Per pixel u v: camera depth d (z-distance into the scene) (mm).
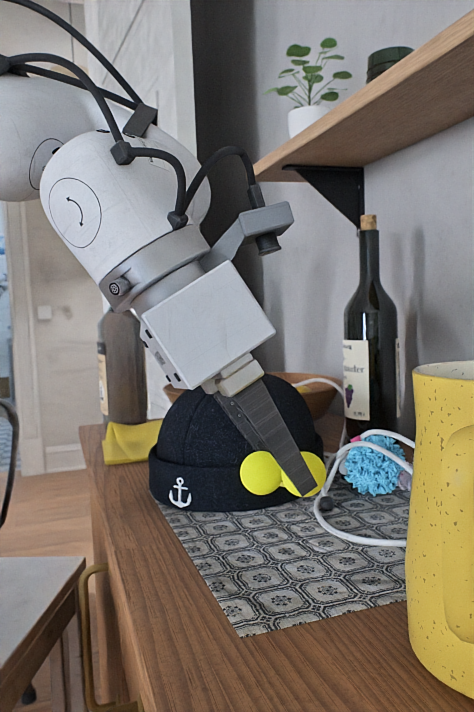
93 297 3914
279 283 1354
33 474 3854
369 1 927
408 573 336
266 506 590
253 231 394
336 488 648
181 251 368
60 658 733
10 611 629
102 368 969
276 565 465
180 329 334
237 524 555
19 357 3789
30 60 398
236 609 402
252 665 342
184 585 441
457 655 302
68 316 3876
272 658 348
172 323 334
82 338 3913
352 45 983
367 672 332
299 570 456
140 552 503
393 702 307
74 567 728
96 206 359
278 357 1390
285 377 1080
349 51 993
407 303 878
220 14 1644
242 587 432
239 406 372
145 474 734
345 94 1014
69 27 435
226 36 1607
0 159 384
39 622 613
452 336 785
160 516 586
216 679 330
